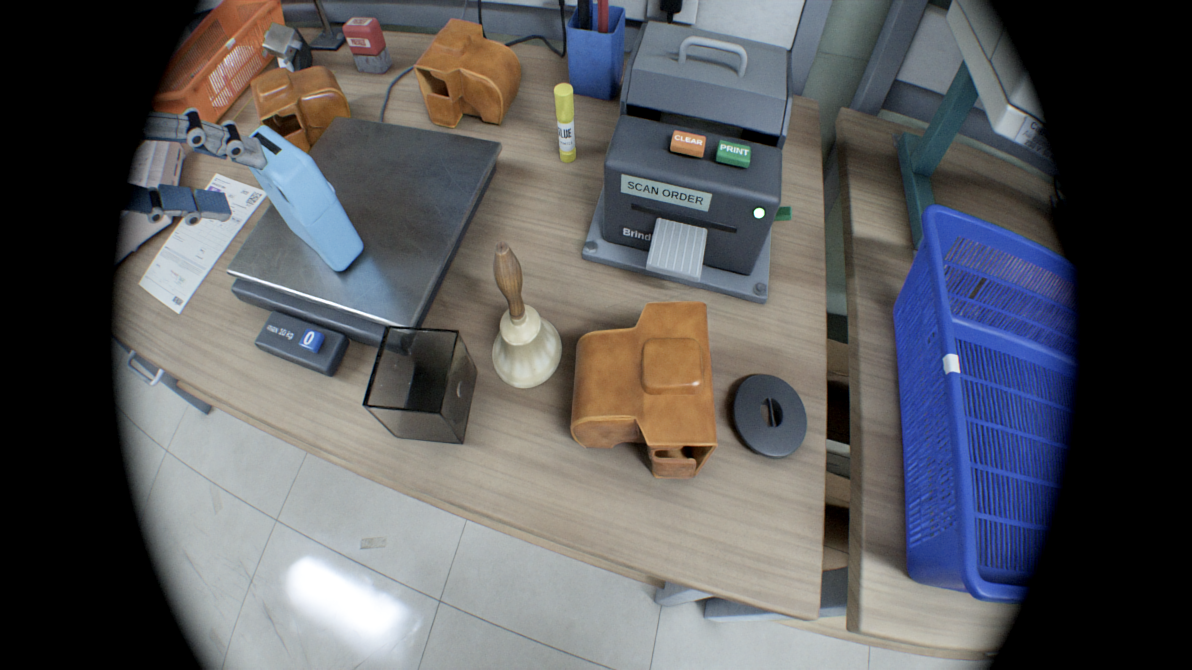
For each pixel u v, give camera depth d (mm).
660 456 434
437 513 1244
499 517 419
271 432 1168
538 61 765
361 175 573
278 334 484
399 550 1197
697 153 448
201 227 603
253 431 1355
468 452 447
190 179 661
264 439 1343
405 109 711
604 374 400
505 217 594
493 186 621
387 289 485
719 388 476
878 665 1036
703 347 391
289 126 689
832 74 721
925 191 572
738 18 661
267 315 528
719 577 391
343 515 1238
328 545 1198
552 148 656
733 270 524
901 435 446
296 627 1093
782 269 548
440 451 448
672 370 372
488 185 602
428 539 1211
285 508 1244
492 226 587
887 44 608
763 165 454
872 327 508
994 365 477
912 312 458
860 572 389
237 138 335
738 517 415
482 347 503
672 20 673
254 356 501
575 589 1152
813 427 454
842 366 1092
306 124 635
